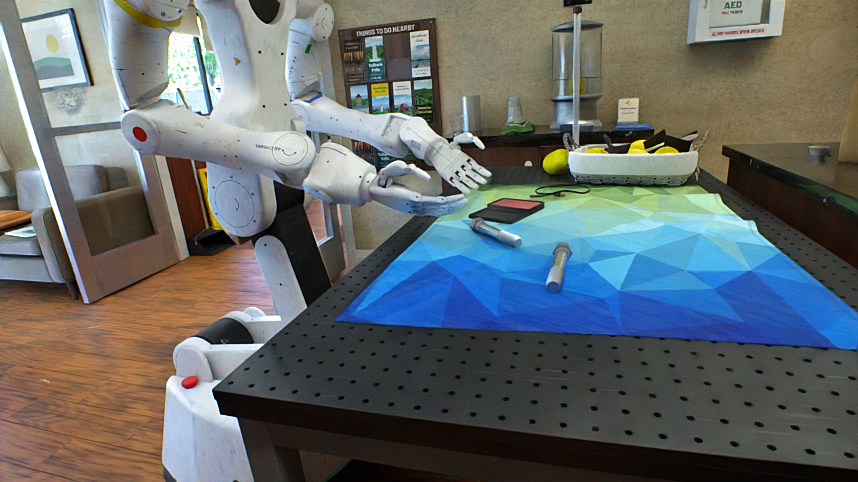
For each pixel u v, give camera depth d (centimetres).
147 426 159.3
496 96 238.8
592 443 34.9
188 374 119.3
